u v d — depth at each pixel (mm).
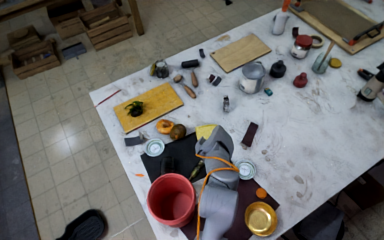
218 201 467
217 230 471
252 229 988
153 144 1209
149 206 866
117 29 2771
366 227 1740
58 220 1845
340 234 1322
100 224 1818
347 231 1732
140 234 1773
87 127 2282
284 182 1093
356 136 1201
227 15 3106
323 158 1147
